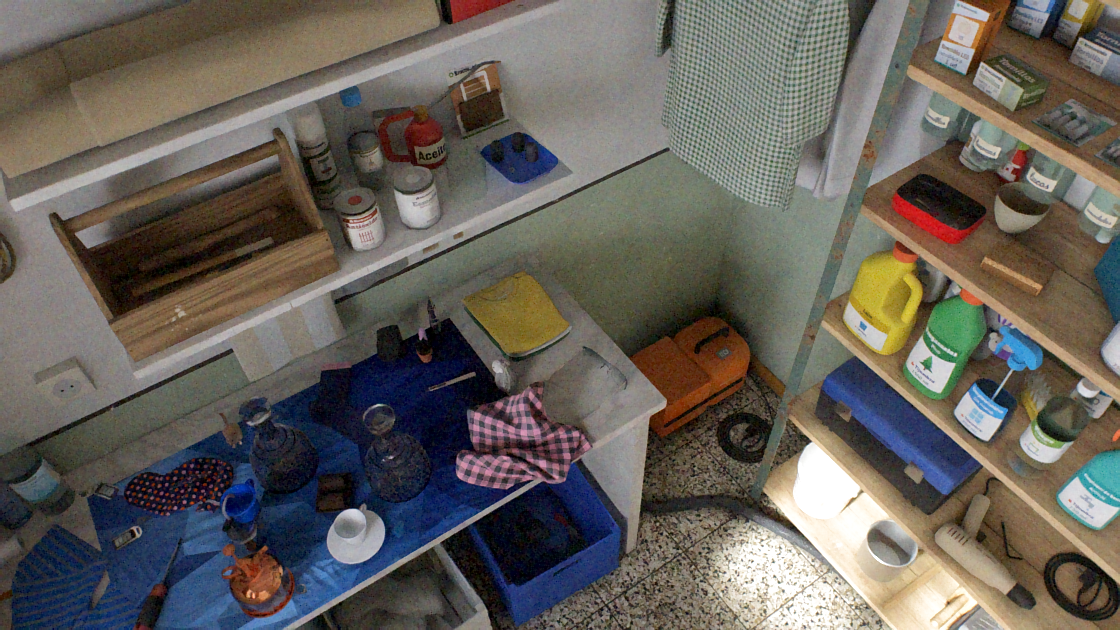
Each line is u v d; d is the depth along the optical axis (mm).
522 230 2107
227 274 1339
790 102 1508
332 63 1209
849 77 1580
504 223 2049
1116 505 1442
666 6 1718
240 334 1701
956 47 1321
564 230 2208
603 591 2423
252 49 1137
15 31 1162
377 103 1605
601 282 2478
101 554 1612
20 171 1048
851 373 2057
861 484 2054
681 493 2635
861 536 2404
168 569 1575
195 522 1657
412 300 2038
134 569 1591
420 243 1522
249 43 1138
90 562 1600
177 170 1451
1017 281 1440
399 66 1248
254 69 1142
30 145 1035
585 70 1867
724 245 2762
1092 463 1450
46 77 1152
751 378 2931
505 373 1811
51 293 1461
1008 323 1727
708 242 2688
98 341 1585
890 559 2348
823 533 2415
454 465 1730
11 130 1026
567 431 1739
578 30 1777
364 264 1486
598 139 2046
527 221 2095
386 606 2227
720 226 2666
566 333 1931
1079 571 1873
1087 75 1328
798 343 2641
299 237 1523
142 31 1198
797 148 1638
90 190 1381
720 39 1653
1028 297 1432
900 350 1822
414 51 1248
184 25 1213
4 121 1030
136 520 1664
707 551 2497
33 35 1179
